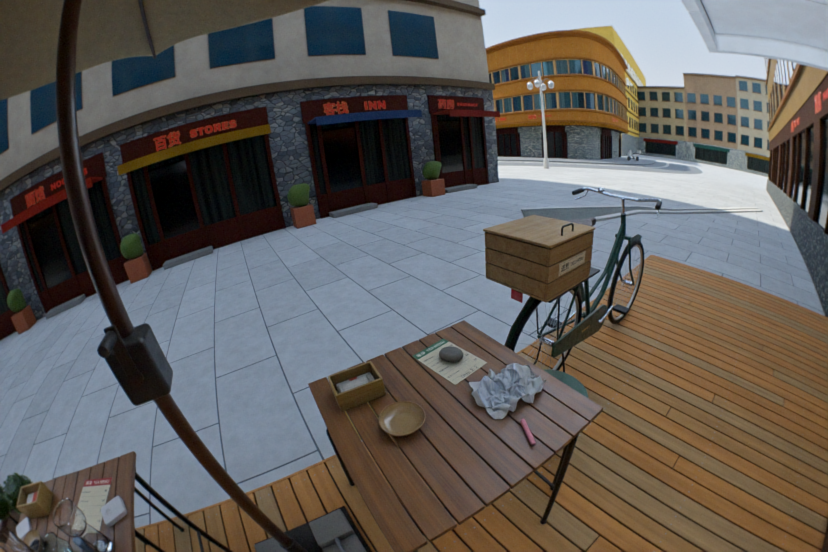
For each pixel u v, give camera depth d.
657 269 2.918
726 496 0.758
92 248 0.313
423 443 0.658
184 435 0.474
